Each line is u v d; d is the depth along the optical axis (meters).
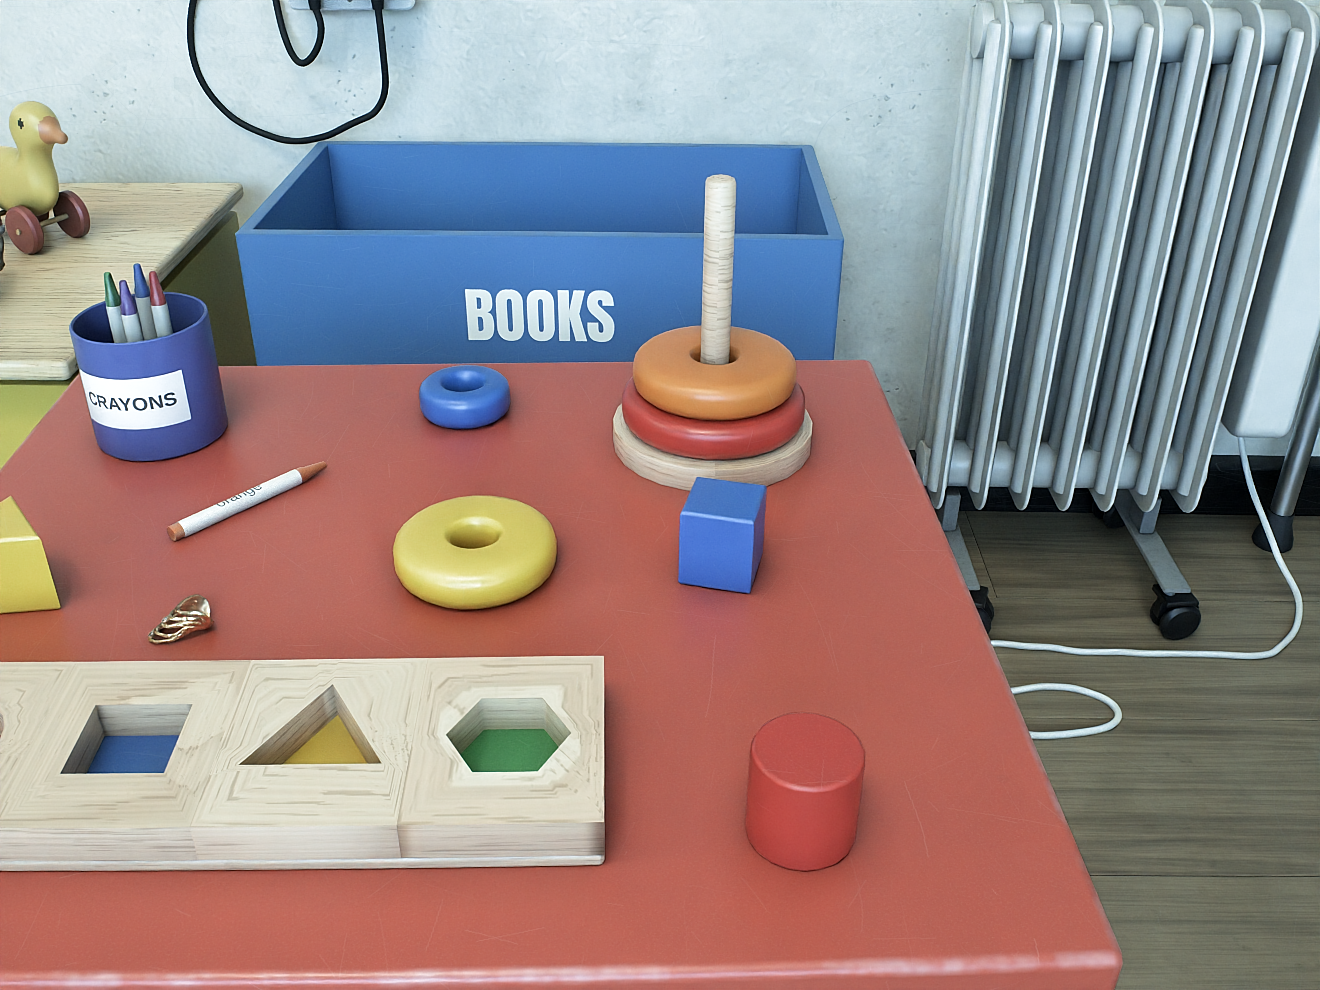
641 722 0.496
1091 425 1.305
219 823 0.418
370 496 0.644
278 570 0.586
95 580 0.578
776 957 0.399
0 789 0.431
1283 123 1.066
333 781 0.436
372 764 0.444
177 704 0.471
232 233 1.241
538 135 1.279
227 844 0.421
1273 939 0.948
